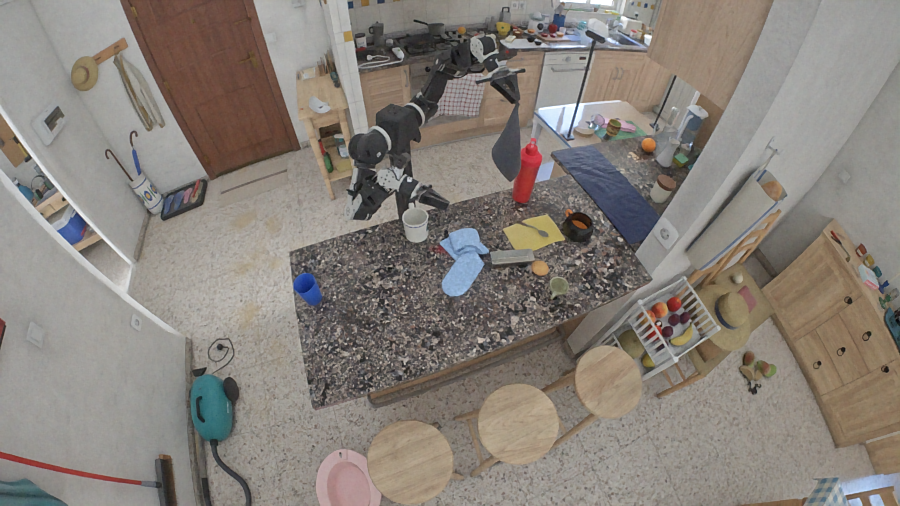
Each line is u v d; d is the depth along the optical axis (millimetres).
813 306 1415
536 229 1148
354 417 1647
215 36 1870
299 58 2317
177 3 1521
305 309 1001
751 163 648
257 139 2745
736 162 606
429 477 945
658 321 1214
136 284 2149
